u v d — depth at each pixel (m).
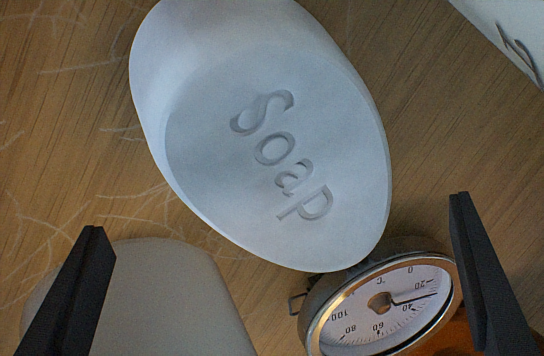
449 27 0.198
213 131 0.151
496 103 0.228
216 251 0.221
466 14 0.137
